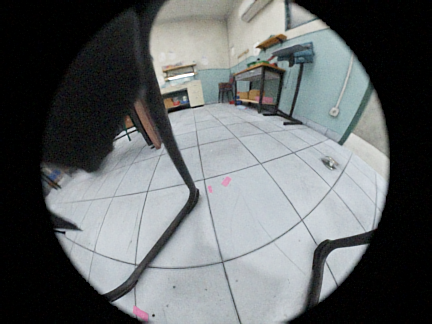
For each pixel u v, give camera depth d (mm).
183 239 196
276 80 944
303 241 133
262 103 1100
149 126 497
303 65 434
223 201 283
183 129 888
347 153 328
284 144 501
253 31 672
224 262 146
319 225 143
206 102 2709
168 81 1928
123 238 168
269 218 215
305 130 676
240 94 1594
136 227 209
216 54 1666
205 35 1197
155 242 181
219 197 297
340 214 126
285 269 98
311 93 562
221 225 224
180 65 1628
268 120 907
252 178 340
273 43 586
